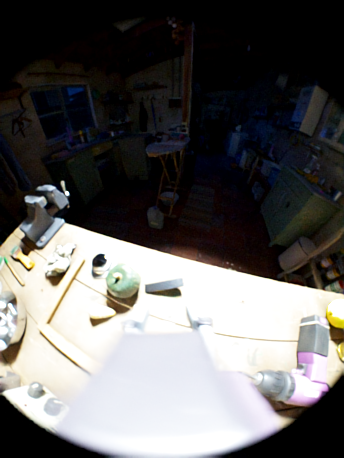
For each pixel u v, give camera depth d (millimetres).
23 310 172
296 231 983
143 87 1722
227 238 1424
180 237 1441
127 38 540
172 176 2454
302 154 1038
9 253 290
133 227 1549
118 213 1721
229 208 1790
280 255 1168
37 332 165
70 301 220
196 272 267
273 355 141
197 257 1275
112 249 307
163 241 1409
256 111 2206
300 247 861
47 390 90
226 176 2556
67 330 181
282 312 191
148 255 296
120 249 307
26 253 293
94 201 1959
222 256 1272
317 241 832
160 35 609
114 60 1006
